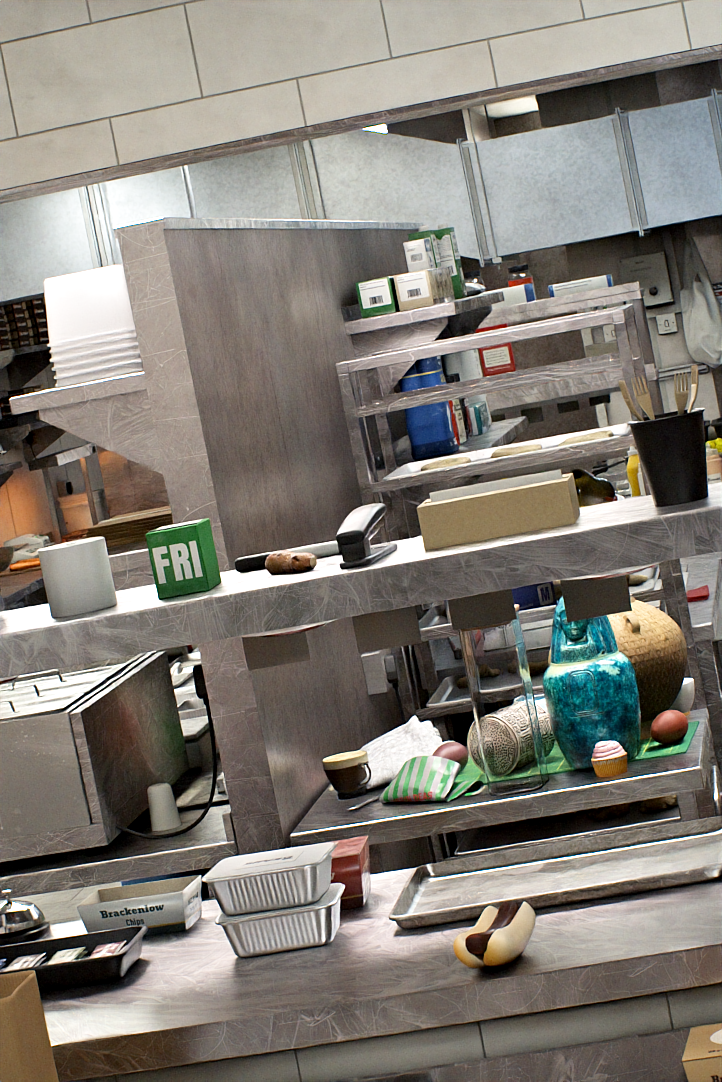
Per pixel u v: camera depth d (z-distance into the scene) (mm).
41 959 3395
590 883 3319
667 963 2918
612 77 2954
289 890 3258
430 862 6448
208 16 2923
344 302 6676
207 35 2925
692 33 2851
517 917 3027
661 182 12128
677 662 5105
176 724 5680
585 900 3229
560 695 4914
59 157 2962
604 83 12887
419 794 4935
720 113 12057
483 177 12240
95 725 5068
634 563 3154
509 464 6069
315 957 3218
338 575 3206
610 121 12133
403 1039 3010
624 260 12838
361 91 2908
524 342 16069
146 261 4806
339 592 3207
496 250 12219
